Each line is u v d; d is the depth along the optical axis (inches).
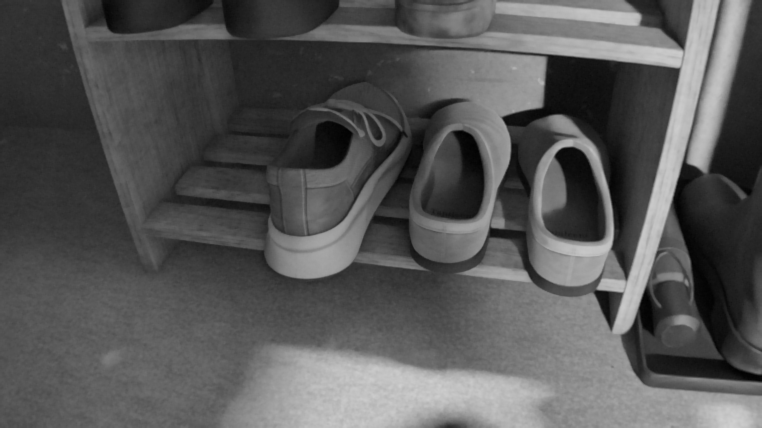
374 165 24.34
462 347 22.29
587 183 24.67
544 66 28.66
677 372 20.37
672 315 20.22
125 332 23.54
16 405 20.55
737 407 18.96
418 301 24.33
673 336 20.46
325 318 23.83
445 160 26.52
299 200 20.02
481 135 23.37
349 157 21.51
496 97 30.29
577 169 25.59
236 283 25.65
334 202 20.72
